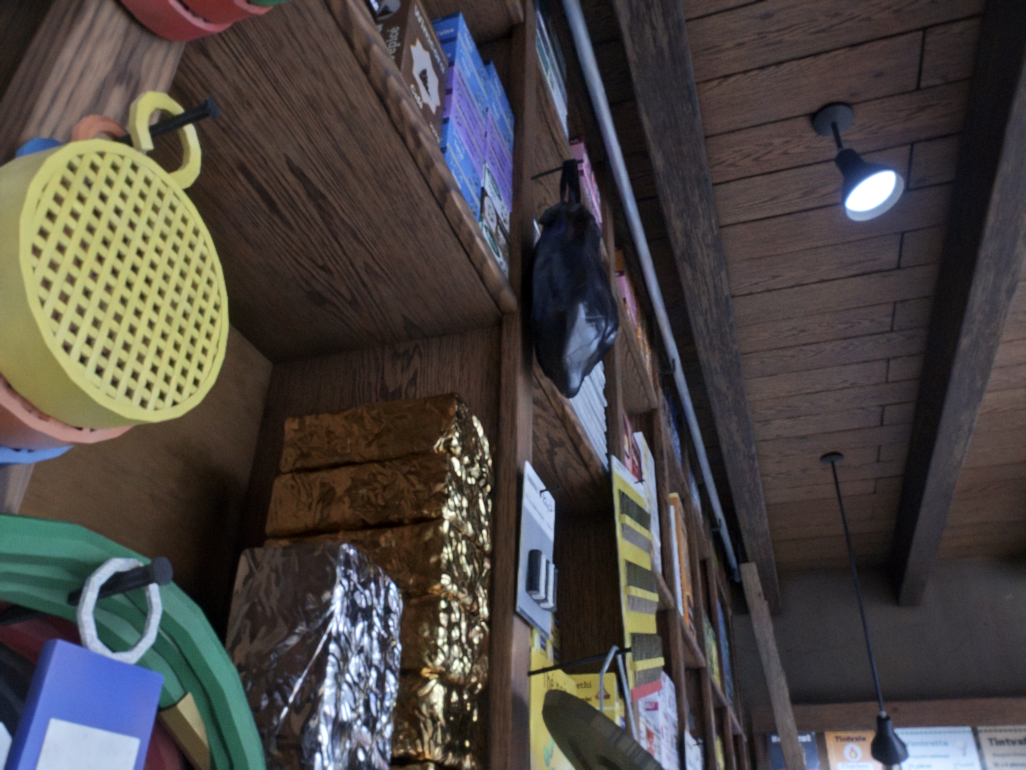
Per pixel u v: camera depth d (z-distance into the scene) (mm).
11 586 180
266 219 754
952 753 3162
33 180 199
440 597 608
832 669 3707
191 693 226
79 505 665
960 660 3569
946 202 1854
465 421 704
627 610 1147
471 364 873
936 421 2334
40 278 197
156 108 260
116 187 226
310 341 921
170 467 773
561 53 1438
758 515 2882
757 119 1668
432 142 689
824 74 1574
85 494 672
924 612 3708
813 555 3773
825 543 3638
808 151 1739
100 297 215
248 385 912
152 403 228
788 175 1795
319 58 607
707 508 3017
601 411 1361
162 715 223
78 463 670
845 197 1525
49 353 198
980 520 3392
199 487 809
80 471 671
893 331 2282
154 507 746
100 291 215
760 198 1856
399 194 724
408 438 690
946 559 3780
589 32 1509
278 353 943
